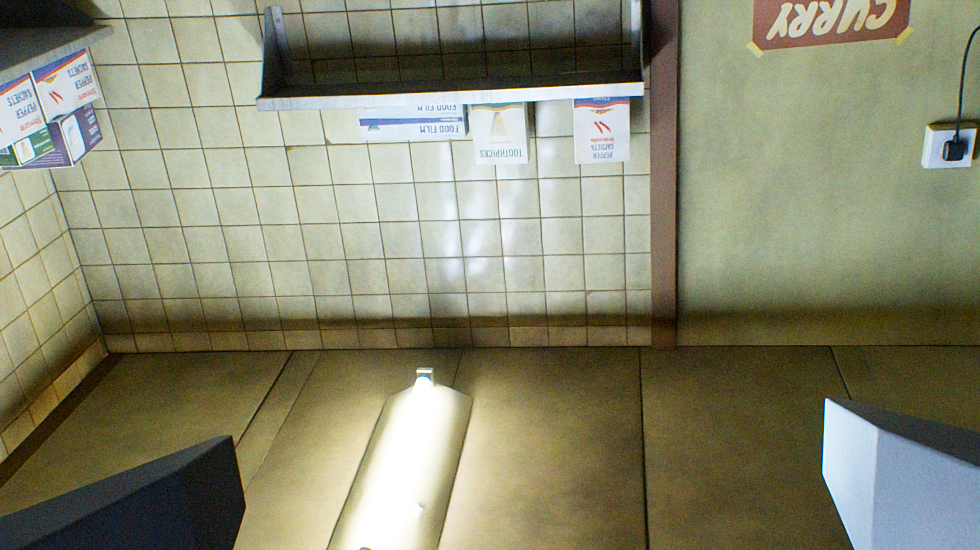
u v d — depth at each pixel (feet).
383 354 8.129
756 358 7.631
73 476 6.976
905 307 7.512
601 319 7.850
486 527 6.088
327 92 6.960
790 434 6.728
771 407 7.027
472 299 7.899
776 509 6.061
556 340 7.985
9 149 6.391
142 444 7.246
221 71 7.256
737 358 7.651
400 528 5.962
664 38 6.713
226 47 7.170
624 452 6.664
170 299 8.215
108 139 7.609
